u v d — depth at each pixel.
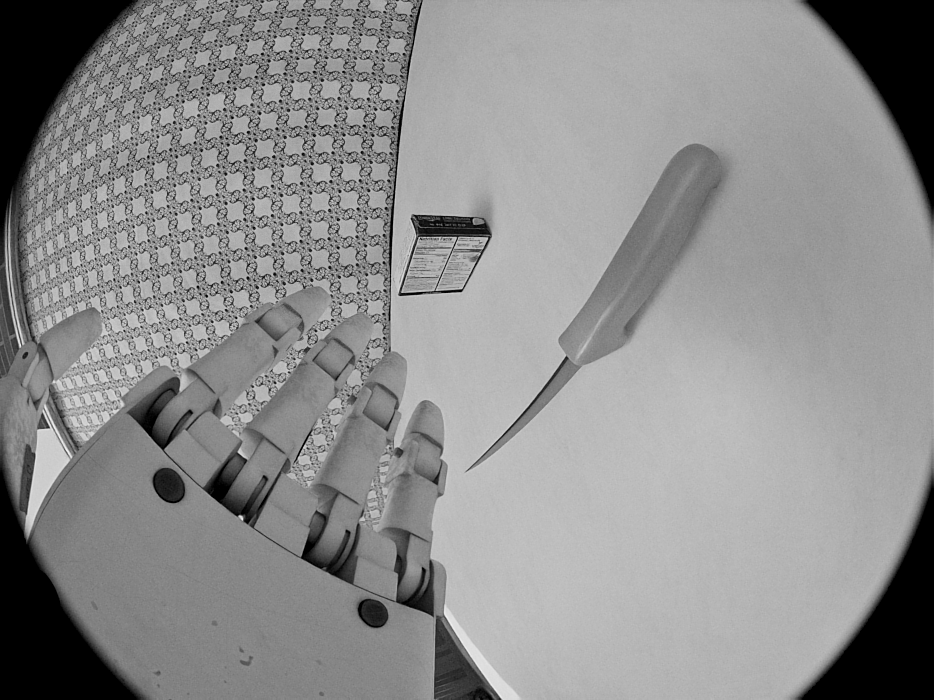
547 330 0.242
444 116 0.330
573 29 0.140
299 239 0.500
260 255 0.473
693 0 0.055
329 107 0.406
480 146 0.277
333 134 0.435
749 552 0.097
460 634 0.650
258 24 0.232
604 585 0.201
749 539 0.100
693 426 0.141
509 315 0.283
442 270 0.307
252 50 0.263
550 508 0.262
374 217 0.550
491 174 0.271
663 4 0.074
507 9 0.184
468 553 0.463
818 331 0.074
